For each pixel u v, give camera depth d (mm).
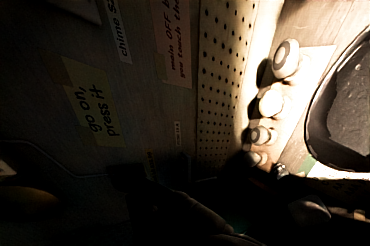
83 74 182
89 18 154
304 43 295
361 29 233
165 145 316
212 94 323
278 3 298
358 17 231
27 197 210
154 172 342
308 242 456
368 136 268
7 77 152
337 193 342
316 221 400
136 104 236
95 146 238
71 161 231
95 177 268
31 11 138
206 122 361
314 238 434
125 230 427
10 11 132
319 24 269
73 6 144
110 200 318
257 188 498
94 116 213
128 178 92
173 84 250
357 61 247
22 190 206
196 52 242
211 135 399
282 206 489
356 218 329
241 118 447
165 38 207
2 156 172
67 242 334
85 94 194
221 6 234
